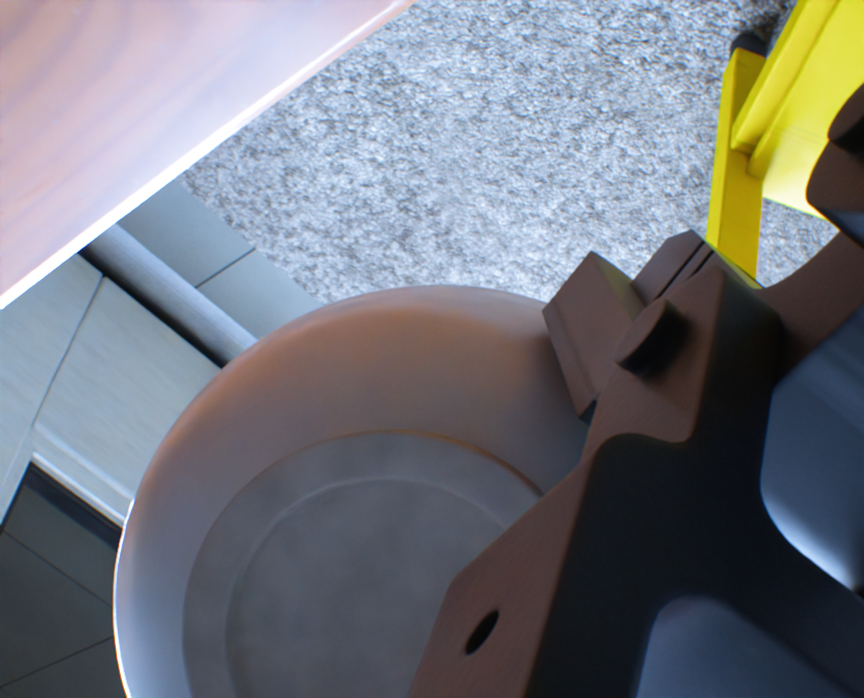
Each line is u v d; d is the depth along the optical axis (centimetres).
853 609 8.0
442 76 114.7
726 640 7.5
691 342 9.2
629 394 9.6
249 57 22.9
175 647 12.9
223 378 14.1
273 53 22.8
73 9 22.9
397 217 125.3
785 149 94.7
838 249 9.6
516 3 108.9
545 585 6.9
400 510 12.4
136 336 134.6
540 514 7.6
